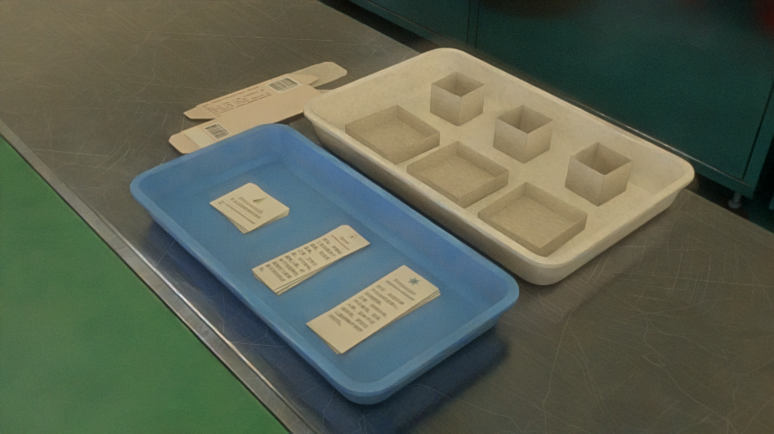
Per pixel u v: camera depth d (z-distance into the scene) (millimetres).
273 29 937
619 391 532
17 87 826
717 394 531
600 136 725
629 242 650
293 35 926
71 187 696
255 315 581
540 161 730
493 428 508
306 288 597
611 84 2003
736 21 1704
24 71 852
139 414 510
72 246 633
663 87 1896
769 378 543
